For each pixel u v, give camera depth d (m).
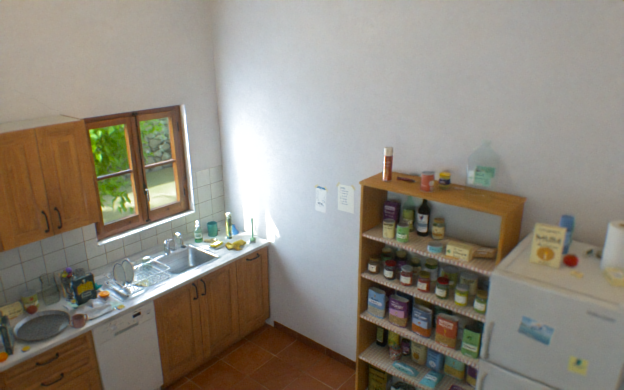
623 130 2.358
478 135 2.844
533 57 2.545
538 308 2.135
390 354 3.412
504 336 2.276
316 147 3.672
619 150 2.393
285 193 4.024
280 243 4.229
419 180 3.069
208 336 3.989
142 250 4.000
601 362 2.009
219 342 4.106
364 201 3.113
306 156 3.762
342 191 3.617
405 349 3.456
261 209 4.276
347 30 3.233
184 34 3.890
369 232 3.186
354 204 3.576
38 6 3.019
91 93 3.412
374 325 3.593
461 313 2.850
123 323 3.293
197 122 4.163
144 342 3.469
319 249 3.936
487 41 2.675
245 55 3.907
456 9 2.739
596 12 2.299
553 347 2.134
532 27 2.509
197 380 3.919
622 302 1.941
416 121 3.076
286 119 3.798
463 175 2.968
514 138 2.717
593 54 2.358
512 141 2.728
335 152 3.564
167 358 3.698
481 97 2.776
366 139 3.357
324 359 4.147
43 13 3.052
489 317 2.302
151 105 3.793
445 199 2.727
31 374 2.885
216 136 4.355
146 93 3.739
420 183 3.010
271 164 4.043
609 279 2.115
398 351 3.392
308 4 3.382
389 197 3.332
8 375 2.778
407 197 3.239
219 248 4.156
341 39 3.281
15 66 2.994
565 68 2.459
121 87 3.574
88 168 3.166
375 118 3.266
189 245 4.216
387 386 3.563
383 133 3.256
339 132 3.493
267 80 3.822
